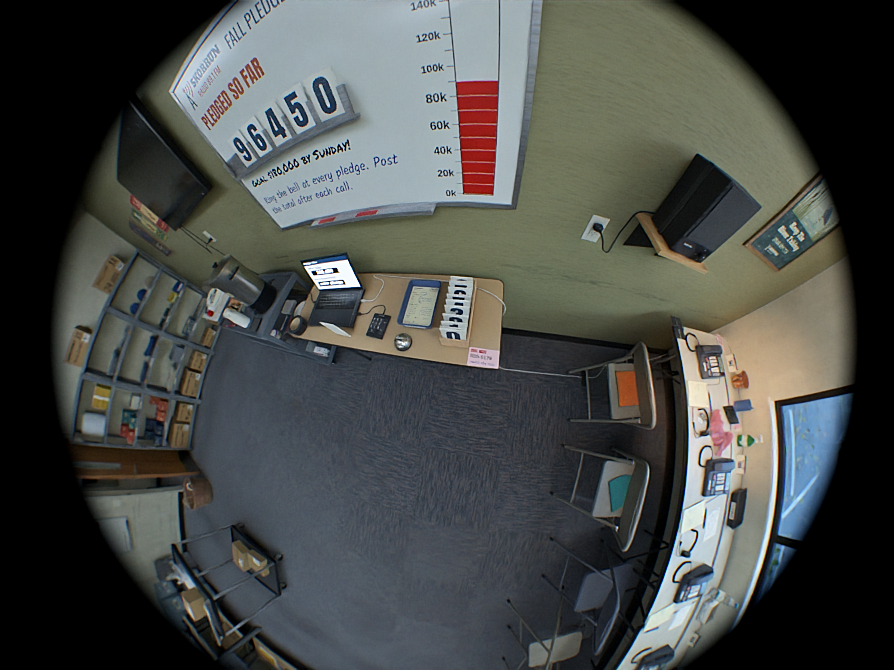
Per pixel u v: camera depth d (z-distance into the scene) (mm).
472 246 765
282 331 1252
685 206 244
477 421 1341
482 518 1055
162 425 879
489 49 143
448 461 1246
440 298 888
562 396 1340
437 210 616
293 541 943
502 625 582
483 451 1254
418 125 328
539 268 807
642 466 547
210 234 652
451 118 307
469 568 883
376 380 1521
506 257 789
